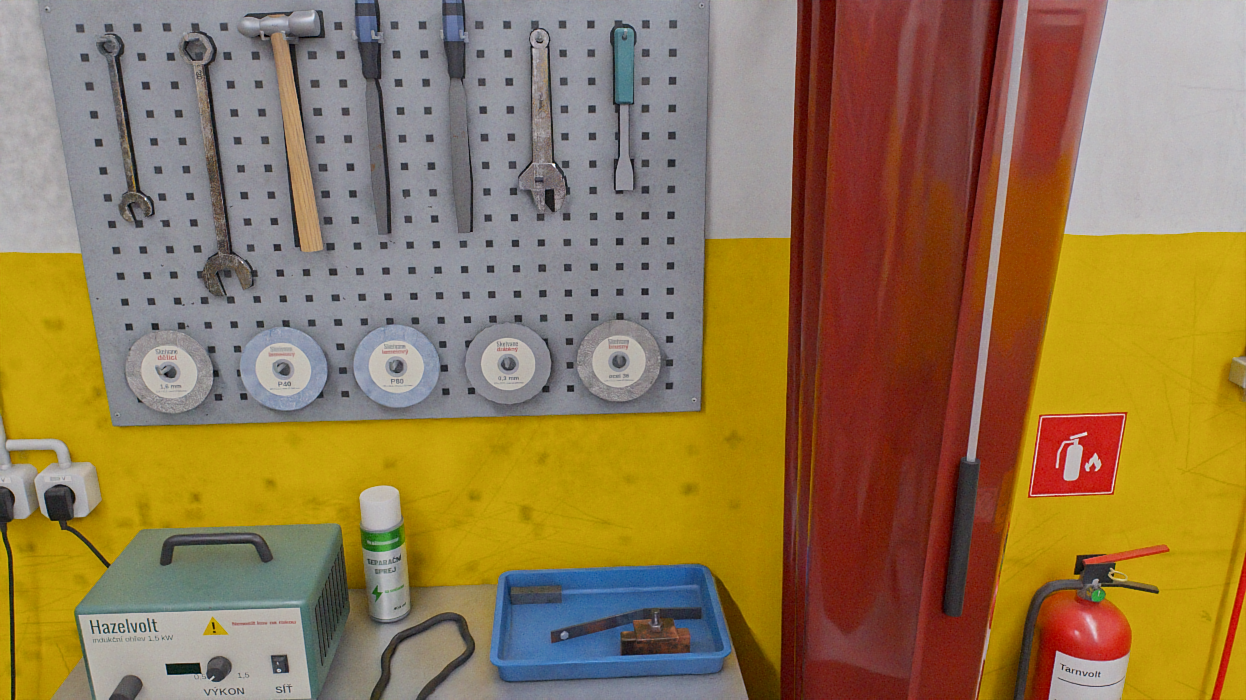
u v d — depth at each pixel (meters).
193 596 1.271
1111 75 1.422
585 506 1.586
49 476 1.468
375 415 1.499
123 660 1.270
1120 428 1.602
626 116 1.365
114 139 1.349
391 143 1.374
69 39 1.305
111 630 1.255
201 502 1.542
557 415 1.534
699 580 1.589
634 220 1.430
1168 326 1.552
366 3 1.285
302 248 1.381
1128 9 1.394
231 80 1.335
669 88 1.375
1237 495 1.658
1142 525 1.664
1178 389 1.588
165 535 1.425
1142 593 1.707
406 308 1.450
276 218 1.396
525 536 1.596
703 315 1.498
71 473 1.471
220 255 1.394
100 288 1.412
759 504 1.605
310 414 1.492
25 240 1.399
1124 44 1.410
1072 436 1.601
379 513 1.453
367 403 1.492
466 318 1.460
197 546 1.394
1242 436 1.623
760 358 1.526
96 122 1.340
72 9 1.294
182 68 1.326
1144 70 1.423
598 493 1.580
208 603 1.258
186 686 1.288
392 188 1.394
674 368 1.506
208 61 1.313
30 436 1.491
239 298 1.429
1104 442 1.608
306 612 1.269
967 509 1.124
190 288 1.420
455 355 1.477
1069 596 1.605
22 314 1.432
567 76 1.361
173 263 1.407
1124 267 1.516
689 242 1.446
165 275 1.412
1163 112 1.444
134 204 1.378
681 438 1.559
